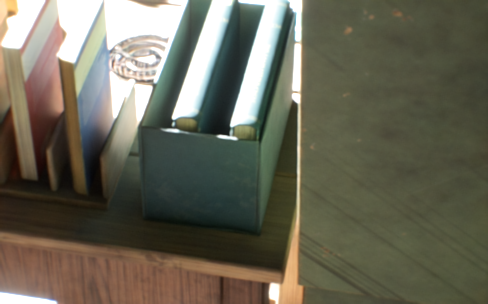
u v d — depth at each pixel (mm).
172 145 1063
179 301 1183
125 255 1113
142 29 1349
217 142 1051
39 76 1118
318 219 993
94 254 1120
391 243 1003
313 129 888
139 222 1132
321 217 989
